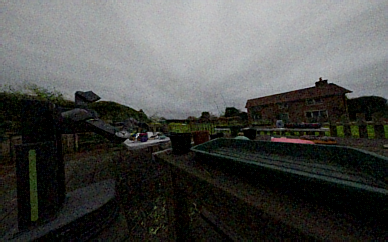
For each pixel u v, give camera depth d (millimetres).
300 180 129
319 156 239
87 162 1848
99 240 542
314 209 111
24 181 463
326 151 233
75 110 521
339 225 93
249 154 296
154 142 879
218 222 441
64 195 629
